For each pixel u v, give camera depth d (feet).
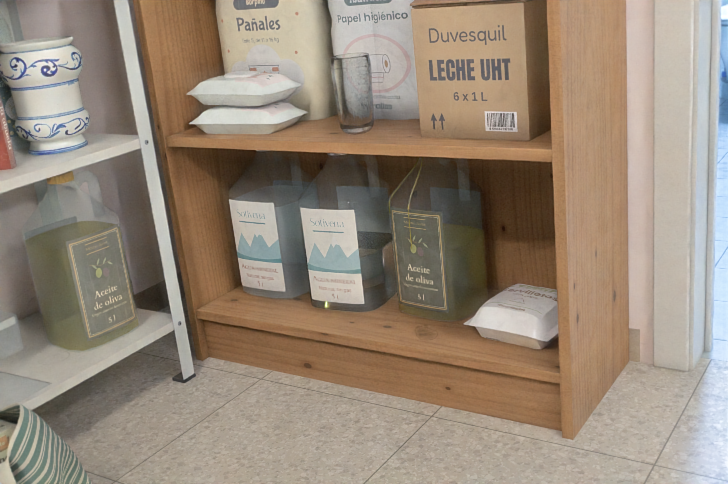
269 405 5.653
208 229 6.315
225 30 6.021
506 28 4.535
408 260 5.636
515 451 4.864
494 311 5.229
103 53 6.706
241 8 5.878
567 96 4.364
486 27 4.596
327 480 4.784
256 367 6.199
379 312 5.894
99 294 5.583
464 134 4.871
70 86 5.299
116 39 6.798
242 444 5.231
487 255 6.014
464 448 4.945
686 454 4.671
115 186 6.919
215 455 5.145
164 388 6.035
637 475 4.539
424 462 4.853
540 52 4.669
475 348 5.231
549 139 4.657
